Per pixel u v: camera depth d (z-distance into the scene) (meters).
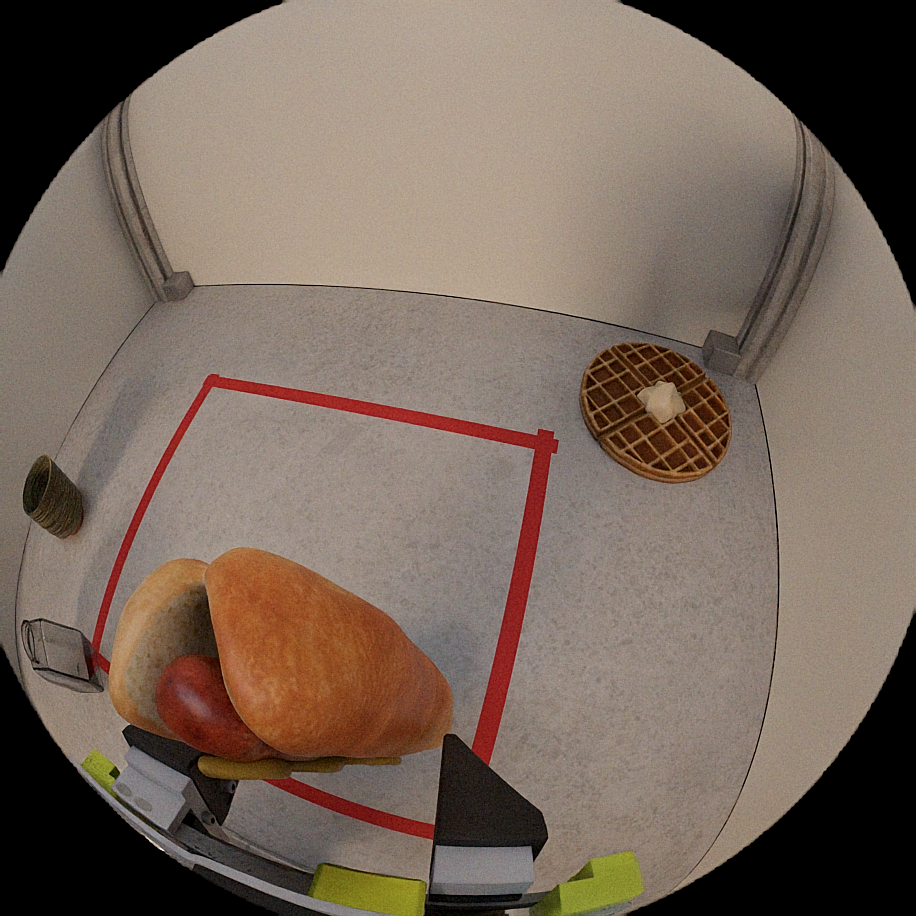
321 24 0.214
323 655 0.064
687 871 0.161
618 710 0.289
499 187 0.391
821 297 0.285
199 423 0.451
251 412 0.454
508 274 0.488
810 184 0.203
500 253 0.465
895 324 0.147
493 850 0.068
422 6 0.196
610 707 0.291
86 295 0.431
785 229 0.292
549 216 0.407
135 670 0.057
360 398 0.456
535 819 0.077
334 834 0.236
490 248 0.462
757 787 0.195
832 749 0.108
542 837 0.069
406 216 0.447
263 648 0.059
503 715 0.295
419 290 0.541
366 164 0.393
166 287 0.564
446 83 0.293
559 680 0.307
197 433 0.443
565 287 0.481
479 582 0.353
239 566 0.070
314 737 0.057
